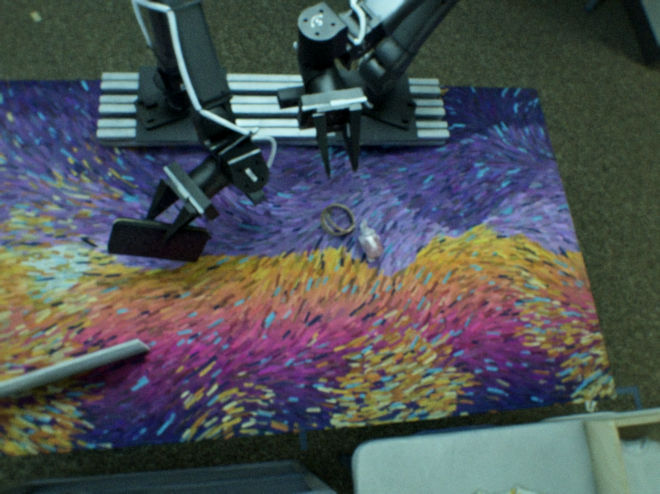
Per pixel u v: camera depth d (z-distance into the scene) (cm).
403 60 93.5
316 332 96.0
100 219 97.2
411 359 96.9
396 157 111.9
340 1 228.1
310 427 90.0
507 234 109.4
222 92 75.1
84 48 199.9
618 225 209.1
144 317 92.2
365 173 109.3
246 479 109.0
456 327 100.5
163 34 79.8
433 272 103.8
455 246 106.6
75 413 85.0
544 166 117.1
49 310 90.0
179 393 88.6
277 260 99.7
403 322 99.2
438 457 95.7
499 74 227.3
